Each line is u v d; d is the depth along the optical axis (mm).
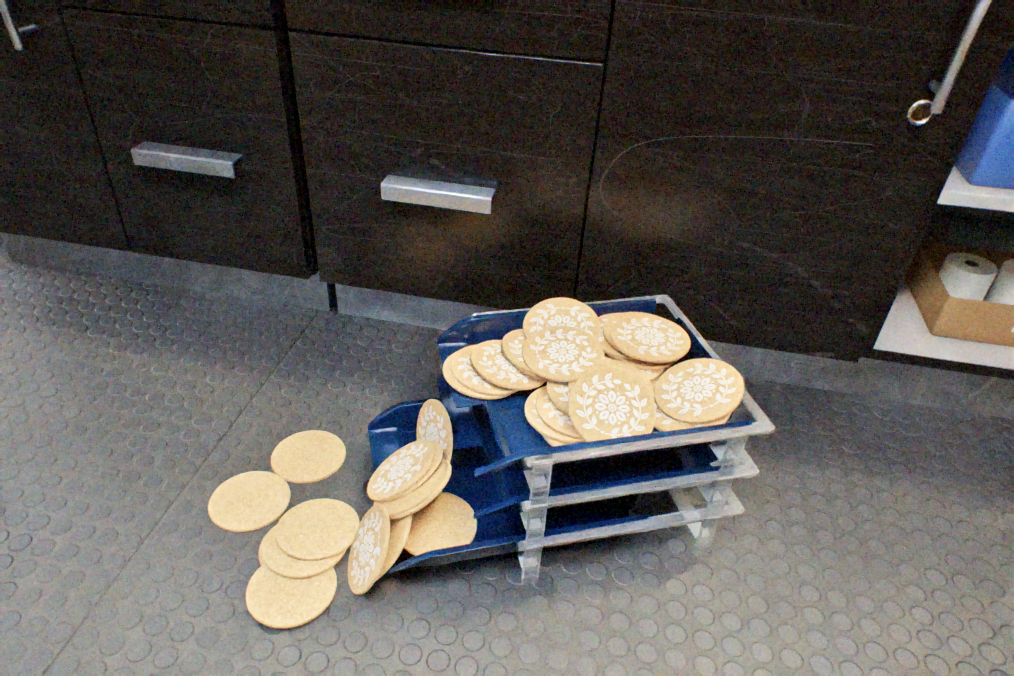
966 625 845
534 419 827
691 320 1090
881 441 1089
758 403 1148
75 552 875
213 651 781
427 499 834
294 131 1070
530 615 829
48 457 996
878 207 938
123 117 1095
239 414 1079
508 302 1140
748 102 897
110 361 1167
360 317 1296
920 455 1069
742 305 1058
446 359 915
